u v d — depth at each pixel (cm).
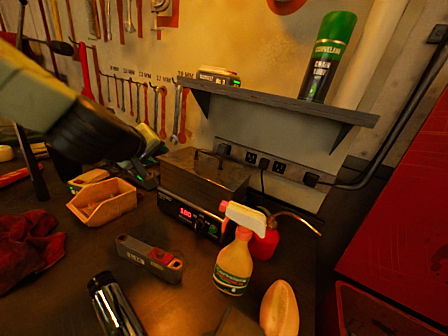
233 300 37.2
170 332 30.7
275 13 43.7
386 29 30.4
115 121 23.7
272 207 63.0
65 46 77.5
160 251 37.6
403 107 40.9
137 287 36.0
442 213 37.7
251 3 45.4
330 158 48.5
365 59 32.7
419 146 37.0
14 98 17.4
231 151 60.4
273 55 46.8
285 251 52.1
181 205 50.8
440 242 39.0
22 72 17.0
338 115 33.3
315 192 53.4
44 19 89.0
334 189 53.7
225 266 35.0
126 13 64.2
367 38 32.0
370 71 33.3
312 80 36.6
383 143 42.9
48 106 19.2
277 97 37.3
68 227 45.6
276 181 58.2
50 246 37.7
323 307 49.1
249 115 55.2
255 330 25.7
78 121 20.8
